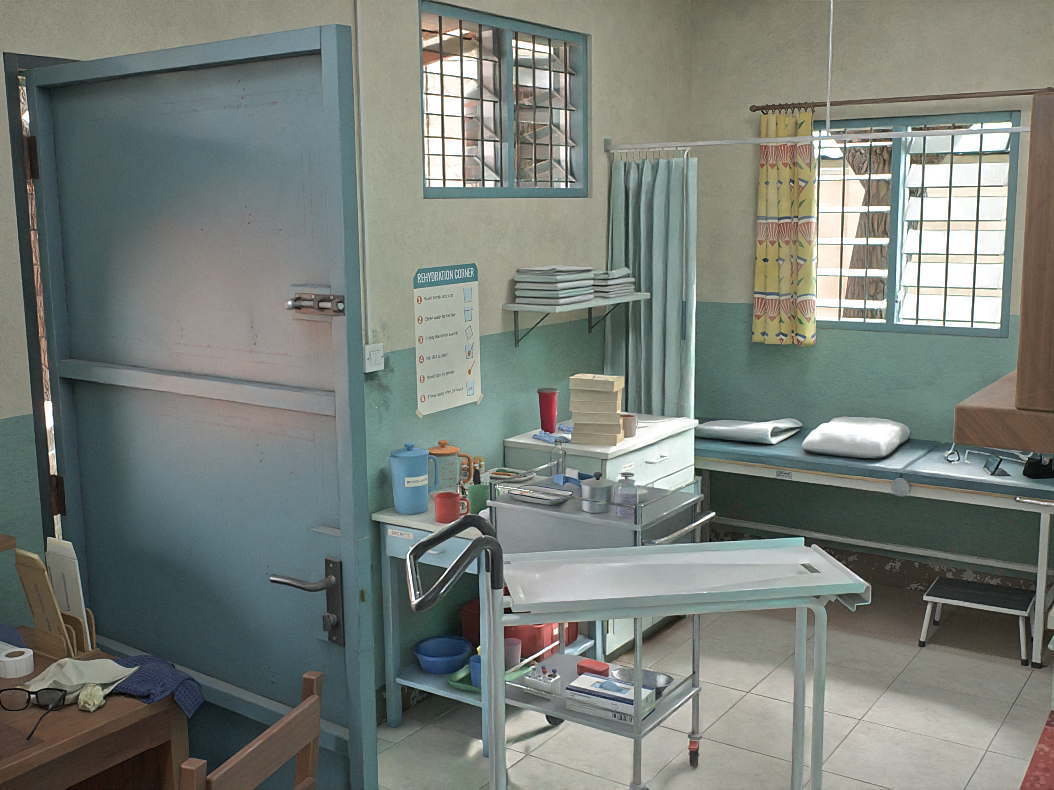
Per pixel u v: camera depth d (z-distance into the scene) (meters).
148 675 2.329
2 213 2.586
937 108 4.760
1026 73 4.553
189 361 2.423
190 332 2.407
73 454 2.725
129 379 2.505
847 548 5.250
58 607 2.427
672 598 2.358
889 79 4.852
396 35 3.636
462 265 4.016
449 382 4.008
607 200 4.813
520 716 3.892
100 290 2.586
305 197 2.140
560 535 3.268
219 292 2.331
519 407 4.387
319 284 2.149
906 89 4.819
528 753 3.630
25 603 2.712
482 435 4.200
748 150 5.249
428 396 3.916
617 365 4.893
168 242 2.411
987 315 4.835
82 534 2.763
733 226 5.342
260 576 2.377
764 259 5.165
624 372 4.838
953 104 4.723
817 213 5.134
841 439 4.597
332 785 2.327
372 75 3.559
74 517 2.742
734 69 5.232
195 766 1.773
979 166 4.724
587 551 2.668
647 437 4.314
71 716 2.203
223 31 3.064
